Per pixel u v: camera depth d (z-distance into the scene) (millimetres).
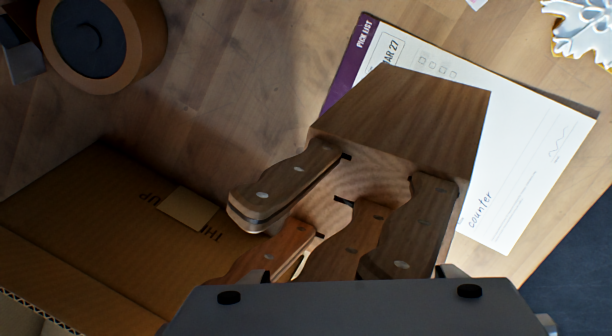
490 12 562
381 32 595
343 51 613
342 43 610
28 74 691
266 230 717
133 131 719
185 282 616
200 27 647
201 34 650
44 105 741
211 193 720
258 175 693
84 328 464
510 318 158
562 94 570
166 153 717
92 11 618
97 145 725
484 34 570
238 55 647
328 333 155
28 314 808
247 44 639
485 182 621
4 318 748
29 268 519
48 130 753
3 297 716
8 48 657
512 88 580
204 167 710
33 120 754
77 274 565
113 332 485
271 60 638
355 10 595
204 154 703
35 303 461
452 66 588
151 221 663
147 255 624
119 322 509
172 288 604
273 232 716
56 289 506
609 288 1594
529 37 560
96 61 638
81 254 594
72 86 720
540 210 616
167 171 726
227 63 653
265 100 657
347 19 600
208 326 163
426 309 166
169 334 160
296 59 630
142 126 713
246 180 700
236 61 650
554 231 620
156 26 635
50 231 602
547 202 611
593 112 569
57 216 620
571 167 592
